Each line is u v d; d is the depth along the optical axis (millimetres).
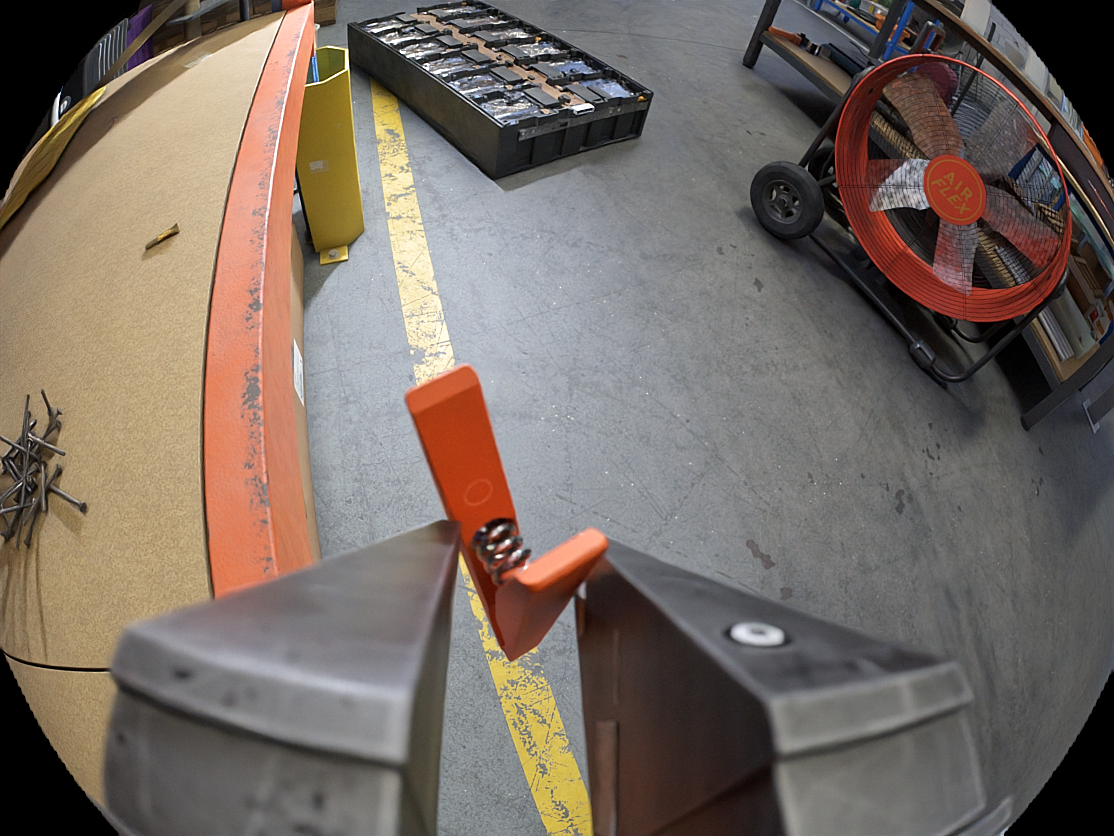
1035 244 746
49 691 152
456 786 626
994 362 1267
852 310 1208
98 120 400
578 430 922
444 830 588
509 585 94
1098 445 1265
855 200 1167
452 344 964
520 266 1080
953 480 1017
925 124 895
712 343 1065
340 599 52
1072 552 994
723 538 869
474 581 153
